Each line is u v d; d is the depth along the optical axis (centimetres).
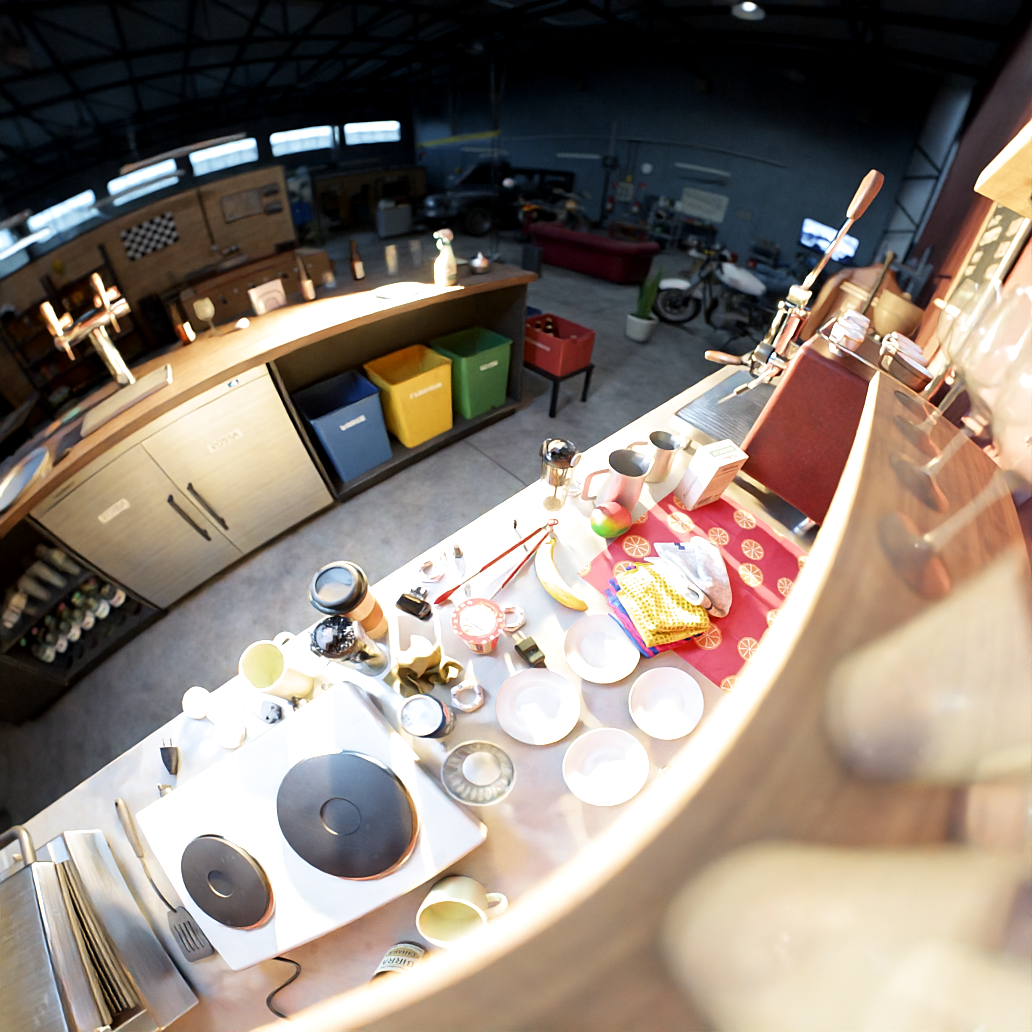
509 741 47.3
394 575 63.6
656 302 351.6
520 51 484.6
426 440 200.4
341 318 114.7
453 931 25.6
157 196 609.1
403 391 164.2
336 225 917.3
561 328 220.6
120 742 91.7
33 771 61.2
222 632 135.5
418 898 31.1
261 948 17.5
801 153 411.0
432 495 191.0
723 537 71.7
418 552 169.1
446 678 52.4
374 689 50.9
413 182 967.1
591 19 279.7
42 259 144.6
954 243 78.7
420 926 23.6
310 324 112.6
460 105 817.7
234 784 33.3
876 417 25.1
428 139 1033.0
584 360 216.9
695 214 718.7
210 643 131.4
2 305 132.3
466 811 37.6
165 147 477.4
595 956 5.5
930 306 101.1
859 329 51.2
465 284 138.6
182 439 98.5
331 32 259.8
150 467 94.0
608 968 5.1
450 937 24.0
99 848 19.9
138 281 274.3
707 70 357.0
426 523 179.7
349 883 27.5
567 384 264.3
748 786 9.1
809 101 290.1
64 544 77.9
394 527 177.3
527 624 59.2
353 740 40.1
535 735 47.0
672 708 50.0
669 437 76.7
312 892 25.6
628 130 626.9
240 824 29.8
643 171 708.2
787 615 14.6
